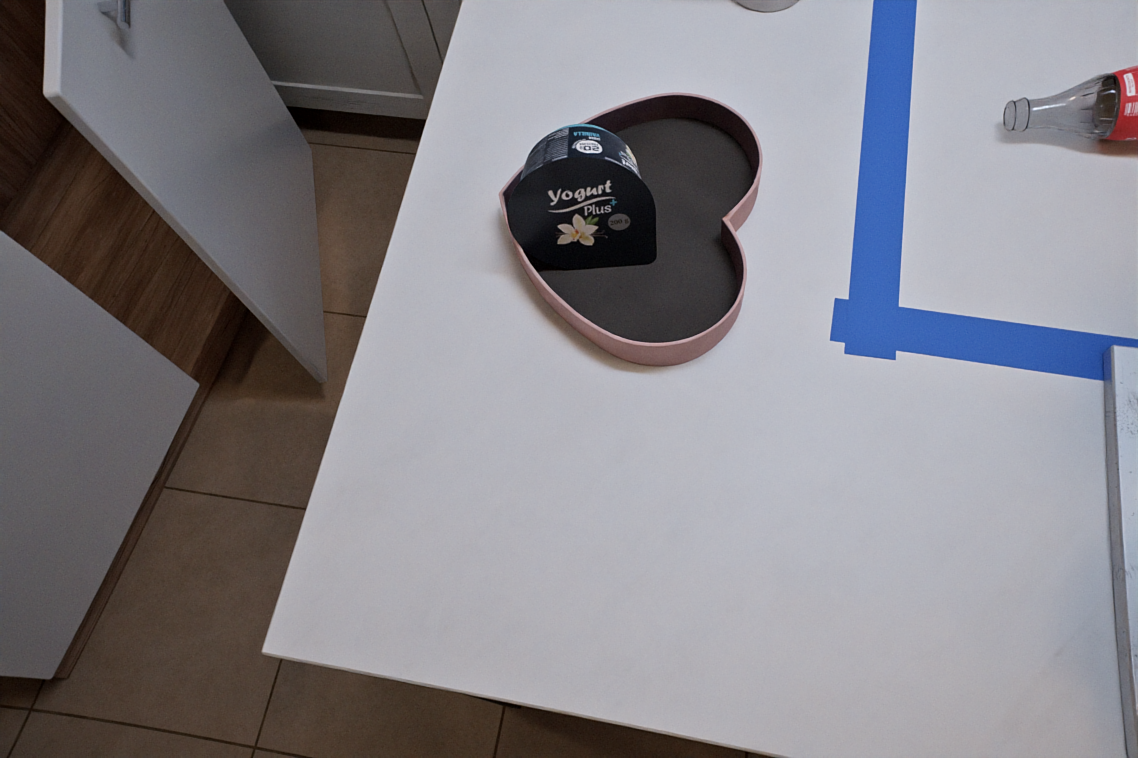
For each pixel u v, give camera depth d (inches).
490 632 22.49
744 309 25.42
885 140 27.22
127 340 52.48
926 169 26.70
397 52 61.12
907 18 28.96
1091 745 20.43
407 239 27.34
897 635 21.64
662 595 22.48
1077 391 23.64
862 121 27.58
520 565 23.09
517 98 29.11
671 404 24.47
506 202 26.76
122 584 59.29
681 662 21.82
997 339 24.39
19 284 44.37
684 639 22.02
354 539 23.75
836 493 23.12
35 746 55.82
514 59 29.76
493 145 28.46
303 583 23.41
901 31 28.78
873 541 22.56
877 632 21.71
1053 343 24.21
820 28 29.14
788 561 22.54
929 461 23.24
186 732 55.26
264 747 54.50
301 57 63.48
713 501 23.31
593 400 24.72
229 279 46.55
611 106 28.66
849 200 26.52
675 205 26.80
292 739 54.53
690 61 29.08
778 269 25.83
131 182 38.66
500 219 27.34
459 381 25.31
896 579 22.15
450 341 25.84
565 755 52.82
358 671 22.44
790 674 21.50
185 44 46.73
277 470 61.50
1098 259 25.07
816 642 21.74
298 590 23.35
